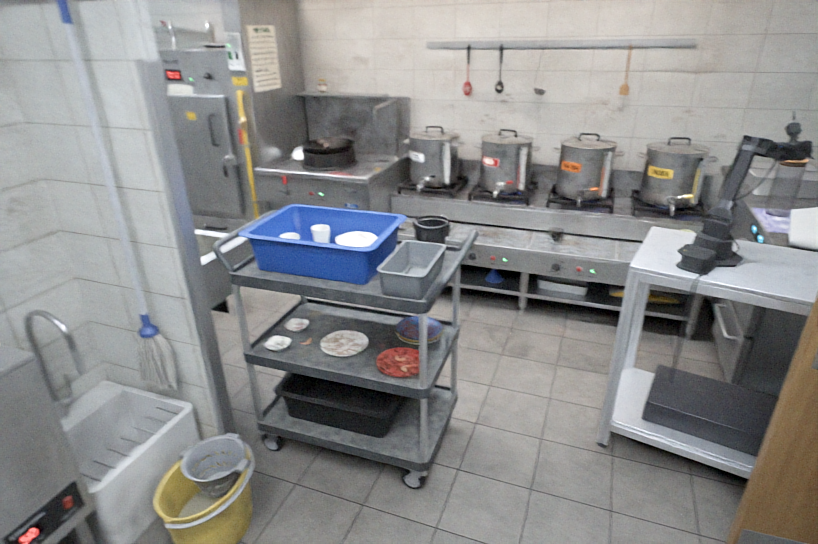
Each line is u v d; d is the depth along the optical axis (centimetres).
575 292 323.2
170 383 196.9
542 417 245.8
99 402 211.9
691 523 192.4
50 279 197.6
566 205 334.6
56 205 193.1
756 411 209.7
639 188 343.8
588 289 329.3
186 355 202.1
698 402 215.3
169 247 180.8
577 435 234.6
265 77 355.8
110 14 150.0
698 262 182.6
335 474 216.8
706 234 194.8
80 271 204.3
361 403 229.7
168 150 165.8
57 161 183.2
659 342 301.3
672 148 300.4
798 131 205.2
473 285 337.5
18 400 138.9
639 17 309.0
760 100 304.5
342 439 210.5
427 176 345.0
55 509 153.3
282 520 196.9
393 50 368.9
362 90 389.3
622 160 344.7
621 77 325.1
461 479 213.1
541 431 237.3
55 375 205.0
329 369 192.5
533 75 342.8
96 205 185.3
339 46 381.7
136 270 192.0
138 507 188.7
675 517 194.8
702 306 338.3
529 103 350.8
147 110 159.4
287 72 379.7
